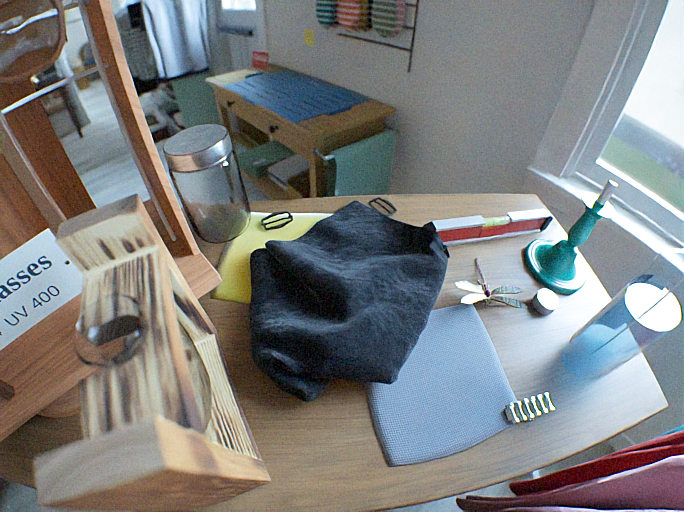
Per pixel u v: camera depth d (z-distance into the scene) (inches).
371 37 38.58
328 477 8.89
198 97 90.53
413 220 17.58
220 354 10.91
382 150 42.84
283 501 8.27
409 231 16.05
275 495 8.38
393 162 50.36
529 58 25.85
